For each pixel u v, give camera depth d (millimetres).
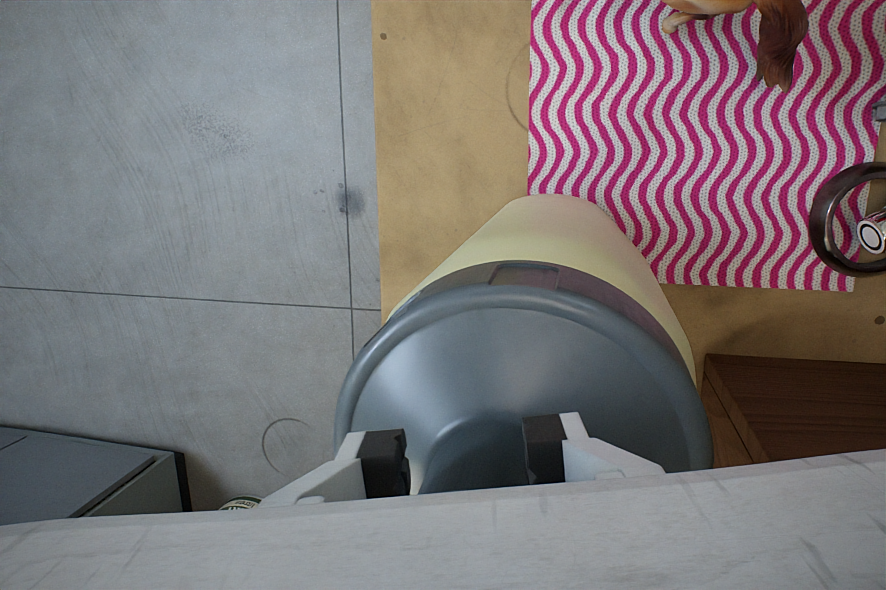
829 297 409
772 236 407
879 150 381
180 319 1429
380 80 439
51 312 1512
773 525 81
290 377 1404
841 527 78
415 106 438
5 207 1464
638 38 395
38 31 1326
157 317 1442
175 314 1429
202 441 1504
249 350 1409
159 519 101
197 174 1327
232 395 1451
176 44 1264
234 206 1327
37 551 94
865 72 370
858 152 383
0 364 1595
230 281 1375
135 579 84
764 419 326
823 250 392
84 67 1324
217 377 1447
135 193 1373
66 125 1370
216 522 98
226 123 1283
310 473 129
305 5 1187
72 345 1523
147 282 1424
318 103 1230
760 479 92
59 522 103
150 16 1261
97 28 1294
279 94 1243
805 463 95
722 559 76
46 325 1527
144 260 1411
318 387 1394
